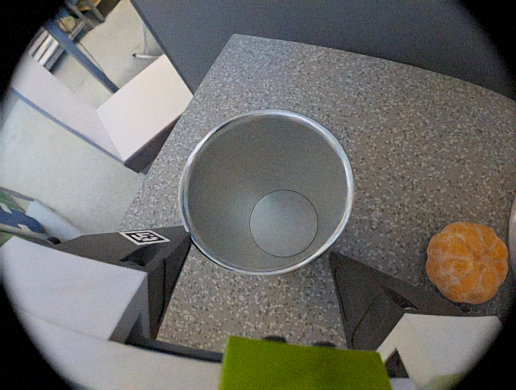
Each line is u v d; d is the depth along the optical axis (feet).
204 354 0.193
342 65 0.841
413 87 0.761
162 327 0.667
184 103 3.934
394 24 0.871
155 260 0.237
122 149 3.883
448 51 0.859
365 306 0.285
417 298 0.270
